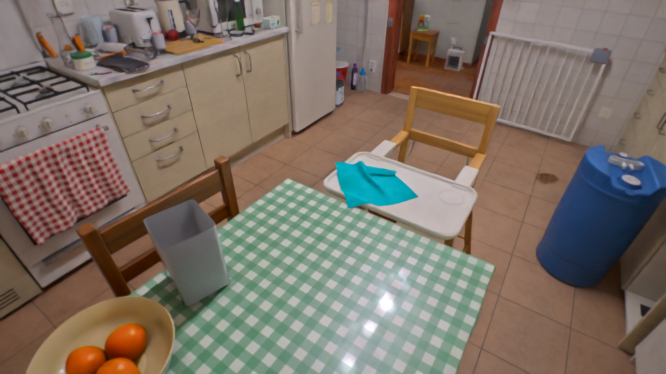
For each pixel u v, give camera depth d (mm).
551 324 1590
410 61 4840
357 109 3486
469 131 3151
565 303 1684
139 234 880
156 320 716
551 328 1574
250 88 2381
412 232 996
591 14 2530
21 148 1370
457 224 1029
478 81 3175
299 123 2926
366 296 818
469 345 1504
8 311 1537
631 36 2464
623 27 2465
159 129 1906
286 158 2713
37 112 1381
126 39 1926
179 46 1929
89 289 1693
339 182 1188
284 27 2419
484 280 862
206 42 2005
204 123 2153
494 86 3166
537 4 2683
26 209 1399
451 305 802
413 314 781
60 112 1450
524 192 2417
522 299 1700
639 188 1427
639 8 2365
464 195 1145
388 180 1201
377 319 769
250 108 2447
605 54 2511
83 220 1684
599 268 1657
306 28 2581
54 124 1446
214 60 2055
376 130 3125
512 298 1704
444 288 840
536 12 2713
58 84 1528
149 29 1900
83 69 1632
